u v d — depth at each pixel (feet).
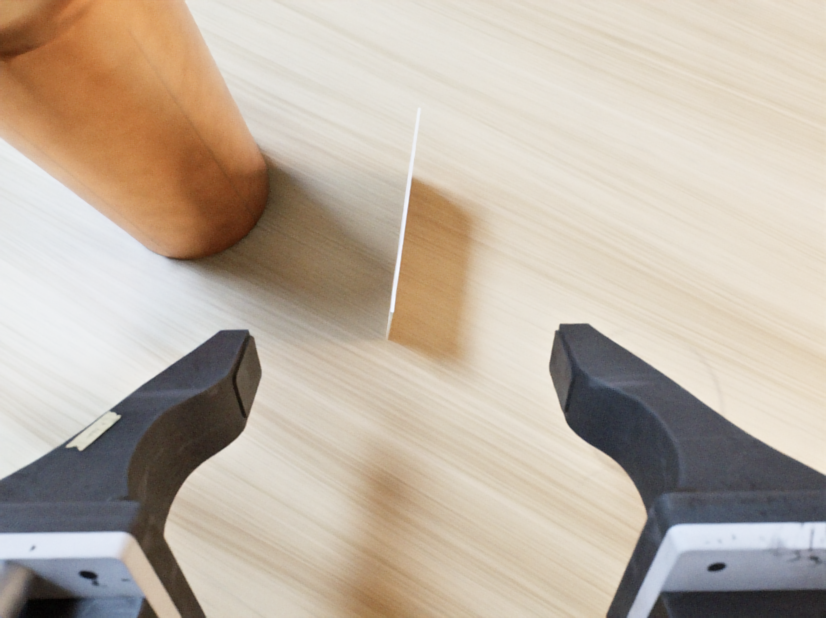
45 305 0.767
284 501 0.701
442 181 0.819
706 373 0.746
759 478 0.336
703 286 0.779
